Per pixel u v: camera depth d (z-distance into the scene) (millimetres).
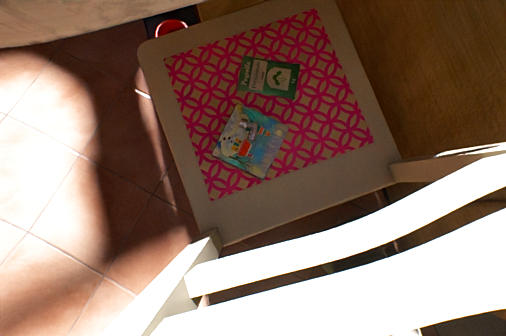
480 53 480
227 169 503
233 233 486
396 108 749
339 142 510
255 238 926
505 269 132
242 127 448
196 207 494
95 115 1003
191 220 937
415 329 562
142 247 924
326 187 498
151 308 178
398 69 694
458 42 511
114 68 1034
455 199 246
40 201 953
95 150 981
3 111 1008
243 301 170
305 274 905
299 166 503
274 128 458
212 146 510
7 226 940
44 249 926
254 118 462
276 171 502
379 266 170
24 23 241
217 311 164
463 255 145
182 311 207
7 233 936
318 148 508
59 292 903
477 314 884
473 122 527
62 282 908
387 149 509
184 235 929
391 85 741
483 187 248
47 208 949
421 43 594
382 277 151
